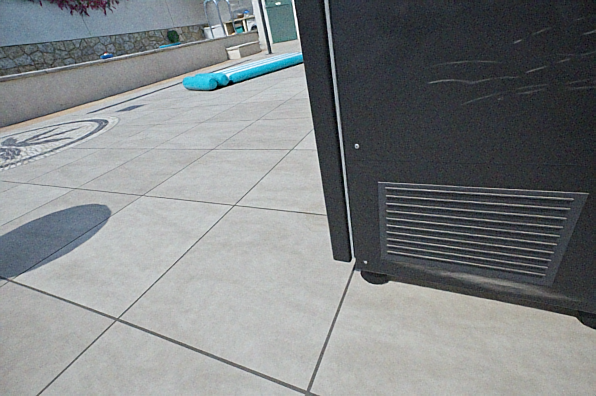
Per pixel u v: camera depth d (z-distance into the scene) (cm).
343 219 49.2
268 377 47.8
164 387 49.4
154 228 93.6
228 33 1062.1
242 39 705.0
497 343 46.3
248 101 236.5
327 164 44.6
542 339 45.8
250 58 602.4
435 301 54.4
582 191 32.9
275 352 51.2
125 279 74.7
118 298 69.3
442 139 35.8
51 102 376.9
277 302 60.4
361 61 34.7
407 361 46.2
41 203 127.1
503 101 31.3
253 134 159.5
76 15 744.3
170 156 151.9
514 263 40.4
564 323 47.3
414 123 36.1
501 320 49.3
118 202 114.8
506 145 33.4
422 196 40.8
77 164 167.8
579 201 33.4
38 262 88.3
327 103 39.4
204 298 64.7
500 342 46.3
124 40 849.4
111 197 120.1
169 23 981.9
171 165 140.2
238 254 75.6
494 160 34.7
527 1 26.6
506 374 42.6
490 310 51.1
